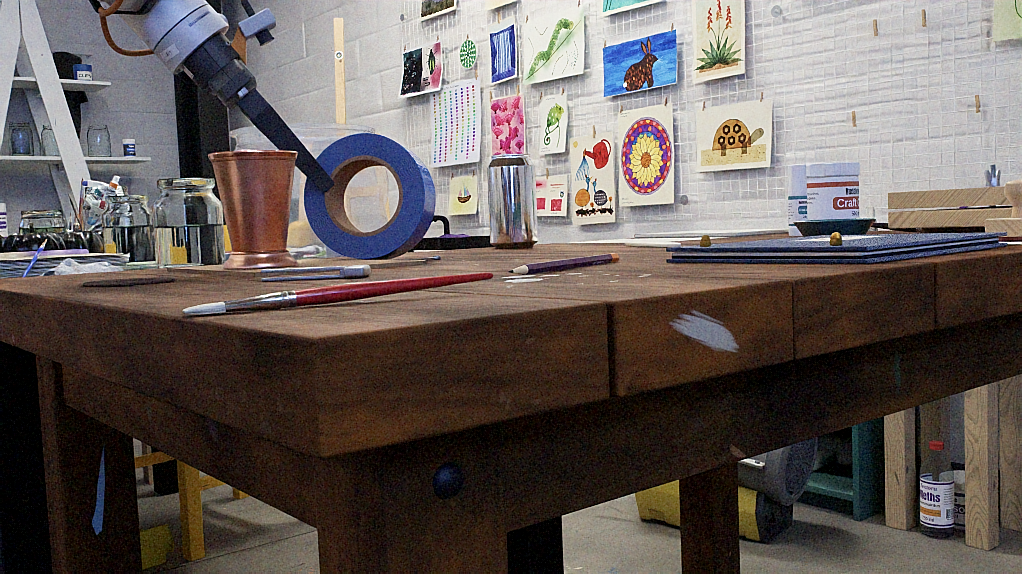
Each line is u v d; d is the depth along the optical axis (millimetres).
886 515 2410
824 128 2797
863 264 610
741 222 3058
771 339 495
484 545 454
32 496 1056
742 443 591
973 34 2439
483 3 4027
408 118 4548
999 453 2469
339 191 1013
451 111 4224
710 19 3062
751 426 597
